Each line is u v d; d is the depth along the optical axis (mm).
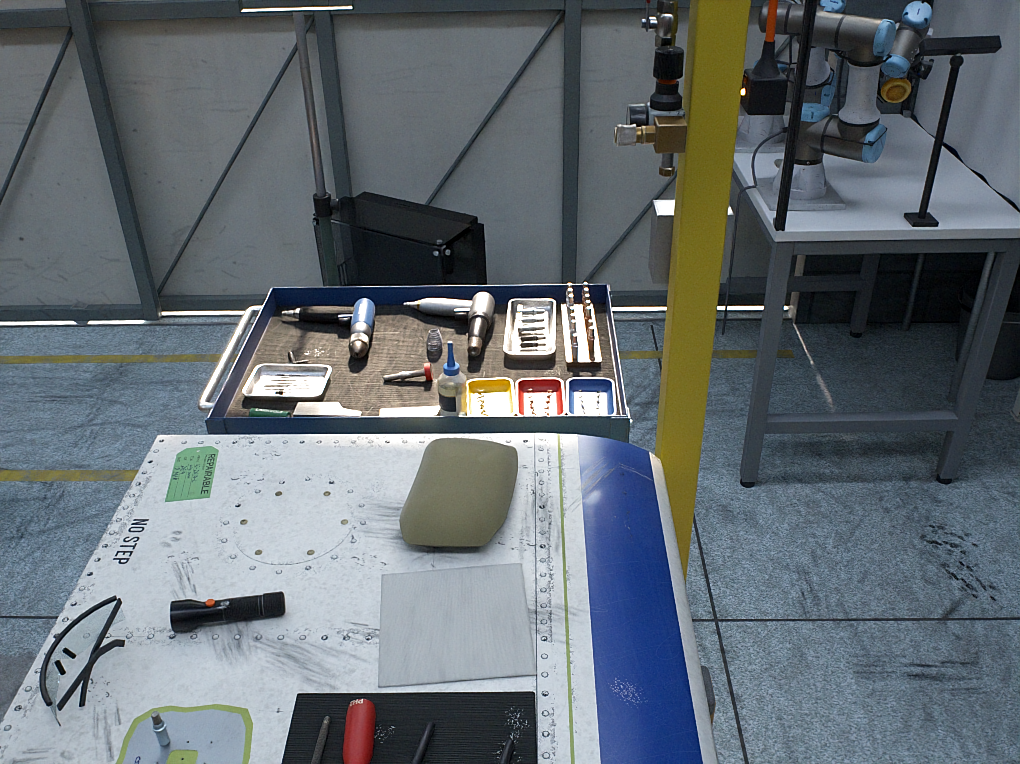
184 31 2935
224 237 3315
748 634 2139
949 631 2128
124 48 2967
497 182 3182
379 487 1285
